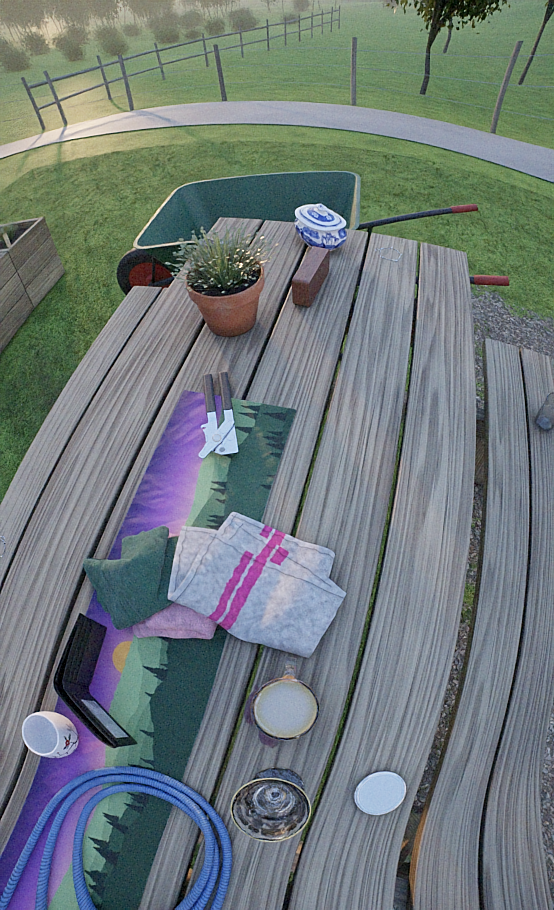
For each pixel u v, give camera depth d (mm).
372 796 456
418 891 568
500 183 3018
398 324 914
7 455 1704
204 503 717
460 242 2373
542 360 1248
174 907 393
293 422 792
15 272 1976
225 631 609
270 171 2986
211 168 3103
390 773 474
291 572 630
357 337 896
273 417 799
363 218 2513
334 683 562
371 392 819
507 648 821
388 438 765
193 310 965
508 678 783
